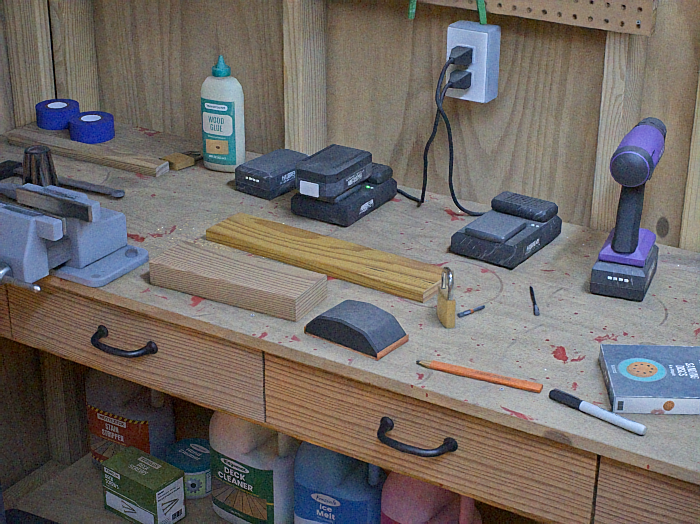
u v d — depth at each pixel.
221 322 1.848
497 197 2.122
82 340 2.050
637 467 1.593
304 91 2.384
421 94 2.347
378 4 2.328
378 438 1.749
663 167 2.153
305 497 2.467
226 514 2.616
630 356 1.712
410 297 1.913
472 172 2.349
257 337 1.809
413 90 2.353
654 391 1.631
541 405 1.648
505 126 2.281
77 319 2.039
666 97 2.107
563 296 1.928
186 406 2.961
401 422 1.766
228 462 2.556
